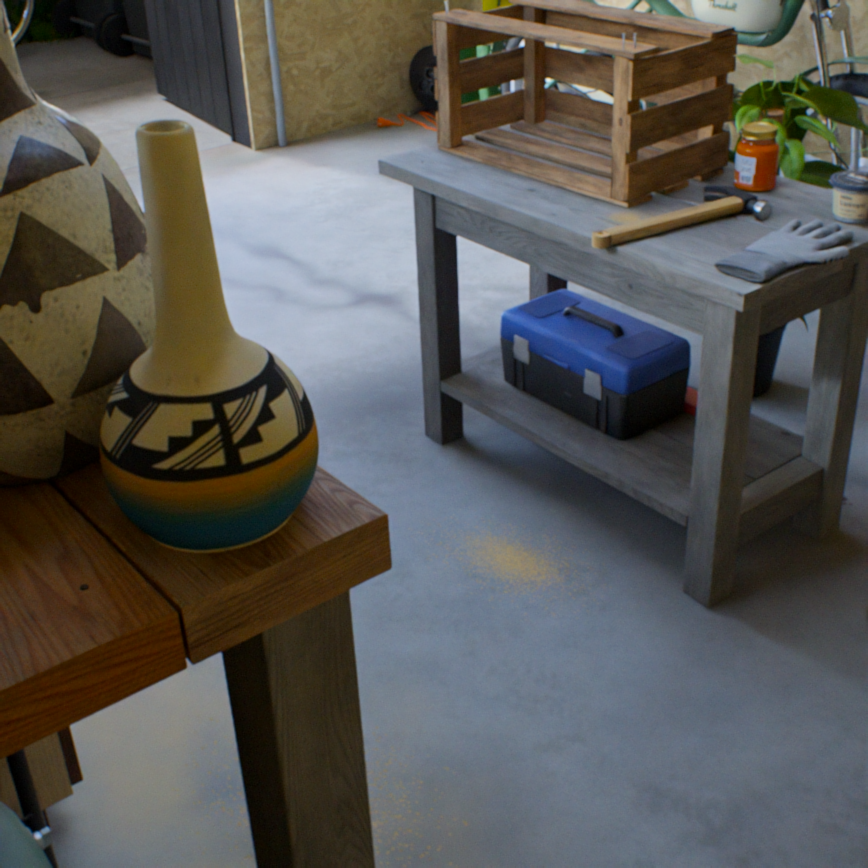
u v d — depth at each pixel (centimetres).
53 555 76.8
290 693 82.1
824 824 169.6
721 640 204.5
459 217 232.3
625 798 175.3
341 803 89.9
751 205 201.2
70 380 77.4
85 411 79.6
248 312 329.8
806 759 180.3
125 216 80.3
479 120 245.1
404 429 270.9
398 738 187.8
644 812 172.9
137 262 80.8
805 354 294.2
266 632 78.6
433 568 225.5
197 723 192.5
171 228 69.2
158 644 71.6
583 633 207.6
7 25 75.8
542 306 246.9
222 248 372.2
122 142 476.8
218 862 168.4
